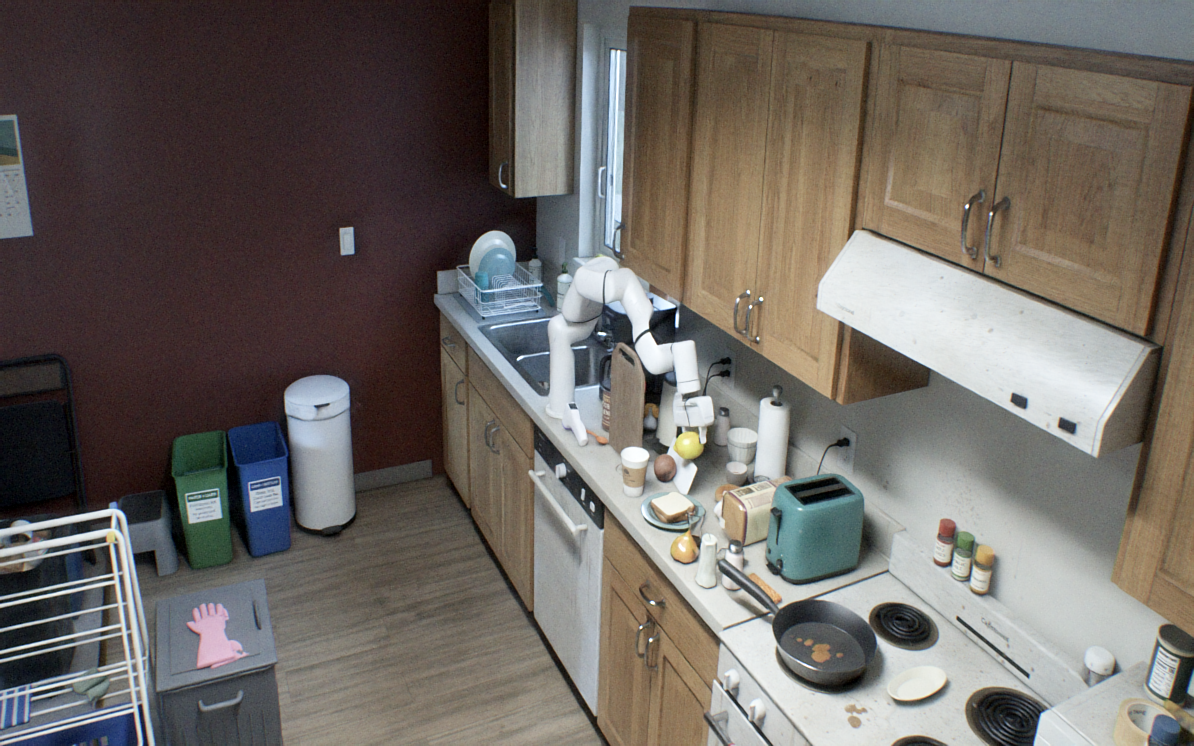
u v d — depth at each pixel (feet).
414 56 13.853
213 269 13.350
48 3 11.359
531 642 12.087
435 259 14.968
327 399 13.624
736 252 8.213
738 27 7.777
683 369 8.996
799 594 7.673
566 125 13.642
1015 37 6.368
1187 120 4.293
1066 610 6.477
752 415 10.044
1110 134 4.704
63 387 12.671
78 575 12.196
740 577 7.283
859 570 8.017
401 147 14.171
